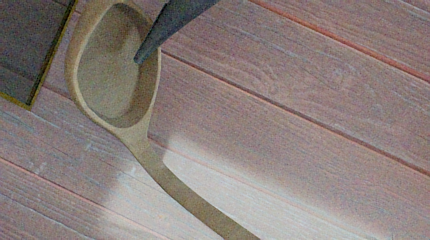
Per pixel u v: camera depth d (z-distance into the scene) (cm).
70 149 53.7
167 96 54.5
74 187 53.2
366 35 55.6
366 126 54.3
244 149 53.8
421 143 54.1
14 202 53.0
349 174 53.6
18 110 54.2
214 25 55.6
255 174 53.5
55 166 53.5
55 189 53.2
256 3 55.9
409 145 54.0
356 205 53.2
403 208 53.2
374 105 54.6
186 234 52.7
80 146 53.8
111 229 52.7
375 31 55.6
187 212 53.0
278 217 53.0
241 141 54.0
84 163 53.5
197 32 55.5
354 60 55.2
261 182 53.4
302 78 54.9
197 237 52.6
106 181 53.3
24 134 53.9
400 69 55.1
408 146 54.0
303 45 55.4
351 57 55.2
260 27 55.6
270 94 54.6
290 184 53.4
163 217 52.9
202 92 54.6
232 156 53.7
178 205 53.0
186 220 52.8
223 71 54.9
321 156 53.8
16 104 52.2
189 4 40.3
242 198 53.2
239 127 54.1
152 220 52.8
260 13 55.8
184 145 53.9
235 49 55.2
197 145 53.9
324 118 54.3
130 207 53.0
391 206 53.2
